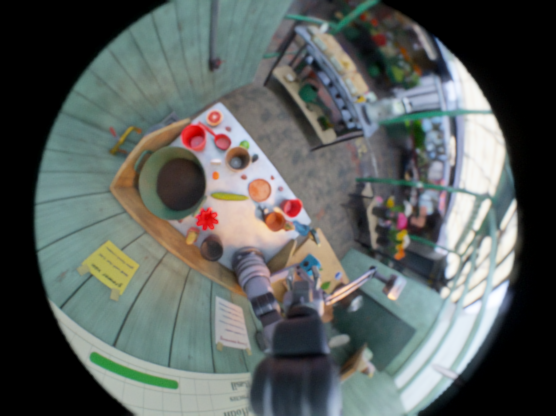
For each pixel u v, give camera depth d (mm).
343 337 774
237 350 260
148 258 272
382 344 675
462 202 1622
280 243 773
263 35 358
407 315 992
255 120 1228
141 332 107
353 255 2518
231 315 393
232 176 561
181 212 463
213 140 477
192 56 296
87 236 96
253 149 563
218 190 552
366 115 742
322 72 919
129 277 170
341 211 2210
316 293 144
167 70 277
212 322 298
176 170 432
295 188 1684
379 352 626
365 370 338
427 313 752
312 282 481
